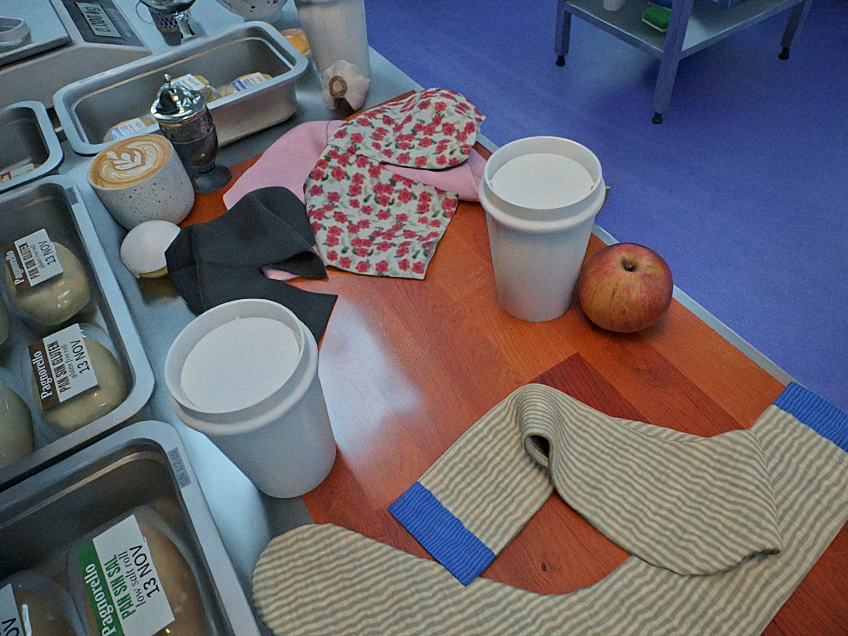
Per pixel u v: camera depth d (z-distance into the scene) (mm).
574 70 2427
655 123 2159
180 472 392
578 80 2380
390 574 397
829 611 366
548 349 503
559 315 522
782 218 1818
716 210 1865
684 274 1718
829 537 388
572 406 455
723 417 451
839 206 1827
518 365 496
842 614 365
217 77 795
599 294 467
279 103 725
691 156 2033
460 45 2634
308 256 585
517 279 482
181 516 440
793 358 1517
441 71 2516
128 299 586
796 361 1511
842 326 1562
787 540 389
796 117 2110
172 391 350
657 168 2012
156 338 552
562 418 442
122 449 411
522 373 491
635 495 411
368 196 623
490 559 399
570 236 440
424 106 652
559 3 2287
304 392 359
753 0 2137
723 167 1984
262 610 392
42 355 487
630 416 458
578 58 2480
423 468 447
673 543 389
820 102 2150
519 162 468
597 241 575
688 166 2003
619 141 2119
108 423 421
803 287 1651
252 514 439
